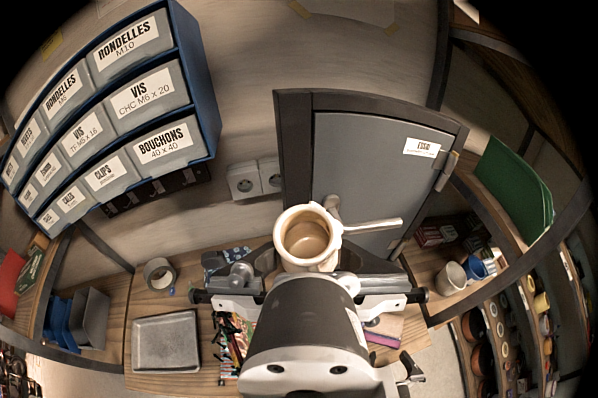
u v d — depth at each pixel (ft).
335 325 0.211
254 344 0.224
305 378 0.180
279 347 0.190
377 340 1.394
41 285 0.670
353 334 0.210
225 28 0.409
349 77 0.764
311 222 0.750
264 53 0.610
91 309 1.519
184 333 1.593
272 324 0.232
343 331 0.205
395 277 0.372
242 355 1.063
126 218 1.460
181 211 1.598
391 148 0.707
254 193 1.406
